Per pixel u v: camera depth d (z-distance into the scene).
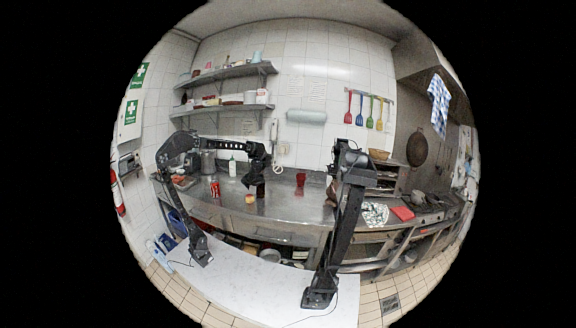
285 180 1.239
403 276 0.811
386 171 0.992
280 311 0.298
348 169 0.291
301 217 0.757
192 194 0.795
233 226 0.784
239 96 1.182
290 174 1.321
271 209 0.804
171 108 1.050
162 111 0.914
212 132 1.304
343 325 0.202
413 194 0.908
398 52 0.722
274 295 0.378
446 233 0.724
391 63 0.901
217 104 1.038
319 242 0.767
